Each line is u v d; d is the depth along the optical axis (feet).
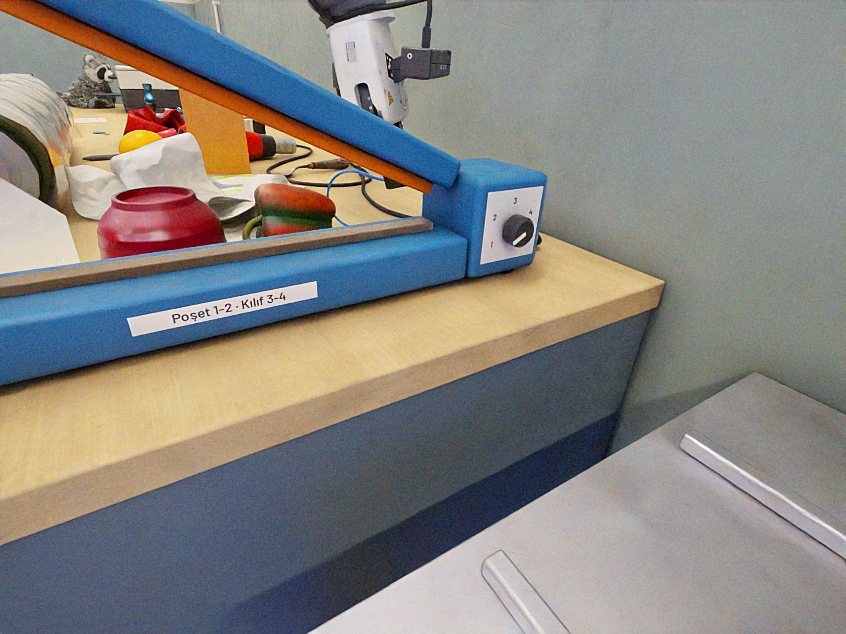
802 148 1.178
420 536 1.447
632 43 1.491
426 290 1.421
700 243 1.449
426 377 1.110
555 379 1.476
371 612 0.724
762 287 1.327
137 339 0.991
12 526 0.729
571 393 1.575
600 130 1.661
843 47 1.071
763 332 1.351
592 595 0.761
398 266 1.285
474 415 1.318
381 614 0.722
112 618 0.935
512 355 1.262
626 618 0.730
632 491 0.957
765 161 1.252
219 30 6.119
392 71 1.564
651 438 1.102
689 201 1.449
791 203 1.223
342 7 1.446
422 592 0.755
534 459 1.640
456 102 2.321
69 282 0.978
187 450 0.841
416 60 1.384
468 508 1.536
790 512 0.894
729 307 1.417
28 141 1.657
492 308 1.328
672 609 0.746
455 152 2.420
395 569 1.452
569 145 1.791
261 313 1.122
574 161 1.788
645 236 1.604
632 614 0.736
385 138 1.185
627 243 1.670
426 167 1.289
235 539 1.024
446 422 1.260
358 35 1.435
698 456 1.034
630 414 1.830
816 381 1.265
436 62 1.461
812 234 1.200
